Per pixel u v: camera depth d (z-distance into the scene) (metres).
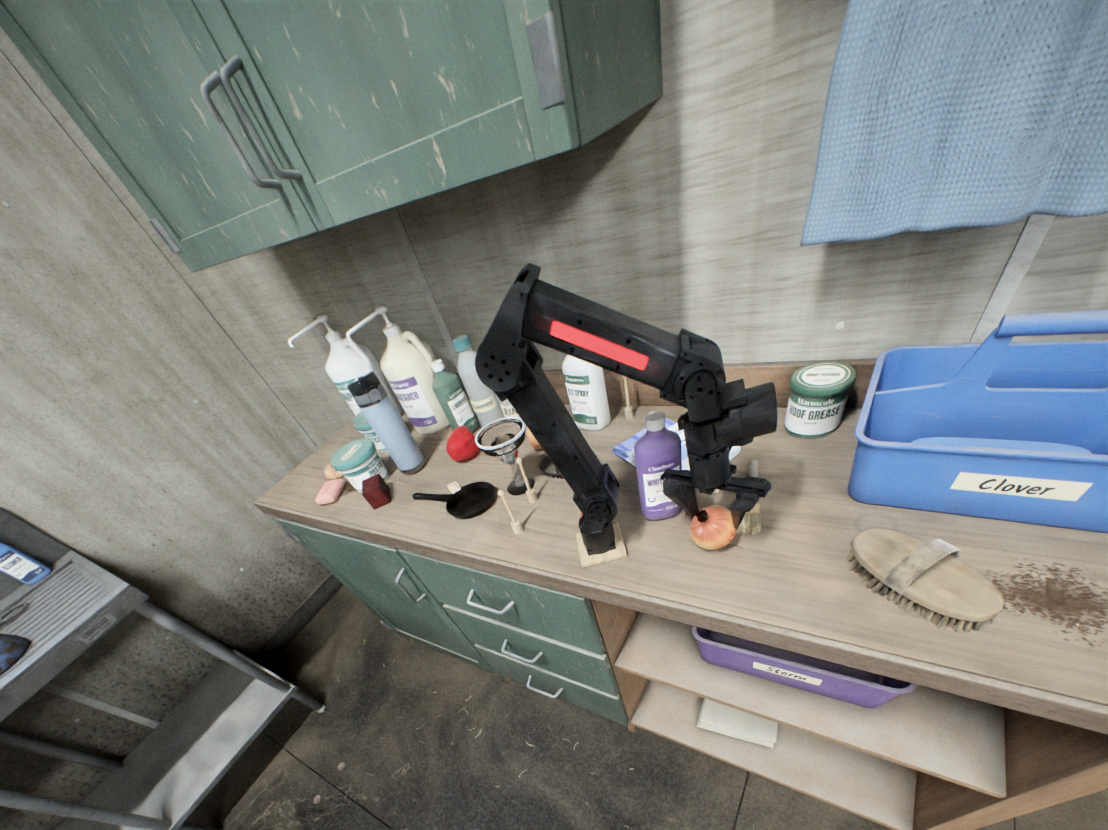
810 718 0.869
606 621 0.945
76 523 1.474
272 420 1.912
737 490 0.612
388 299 1.193
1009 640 0.512
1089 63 0.429
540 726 1.561
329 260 1.182
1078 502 0.543
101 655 1.612
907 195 0.552
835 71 0.502
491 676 1.755
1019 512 0.587
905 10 0.452
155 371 1.550
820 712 0.871
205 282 1.510
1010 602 0.538
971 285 0.654
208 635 1.902
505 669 1.505
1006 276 0.629
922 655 0.527
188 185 0.818
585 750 1.463
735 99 0.618
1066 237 0.578
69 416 1.401
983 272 0.638
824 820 1.169
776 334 0.824
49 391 1.353
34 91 1.199
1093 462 0.500
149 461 1.595
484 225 0.918
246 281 1.406
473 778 1.507
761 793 1.247
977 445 0.607
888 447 0.592
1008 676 0.489
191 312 1.594
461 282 1.048
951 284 0.663
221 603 1.916
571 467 0.625
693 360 0.478
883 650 0.544
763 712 0.900
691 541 0.742
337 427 1.870
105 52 0.685
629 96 0.573
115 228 1.388
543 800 1.398
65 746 1.588
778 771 1.174
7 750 1.464
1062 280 0.609
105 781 1.672
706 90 0.624
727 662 0.947
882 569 0.570
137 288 1.462
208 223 0.870
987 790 0.727
